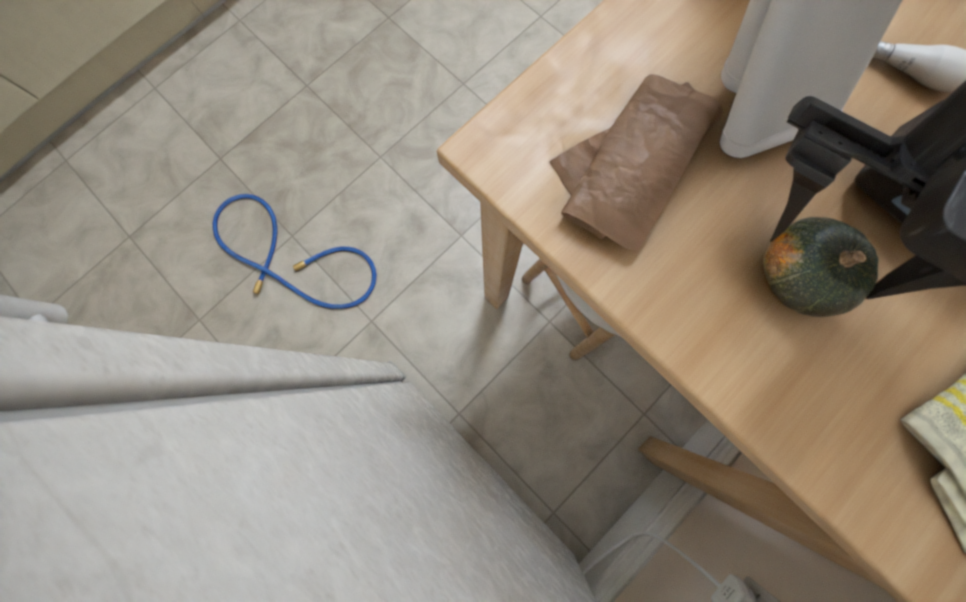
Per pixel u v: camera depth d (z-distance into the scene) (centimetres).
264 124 122.0
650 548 85.2
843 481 32.4
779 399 33.6
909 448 32.8
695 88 38.9
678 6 40.6
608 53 39.7
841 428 33.1
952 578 30.8
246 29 128.2
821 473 32.5
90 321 112.0
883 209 36.5
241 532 21.5
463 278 112.6
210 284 113.4
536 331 109.7
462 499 59.0
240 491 23.9
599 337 82.7
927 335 34.4
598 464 103.3
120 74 123.7
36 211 118.2
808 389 33.7
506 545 58.3
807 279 31.0
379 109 122.3
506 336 109.5
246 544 21.1
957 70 35.6
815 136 26.0
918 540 31.5
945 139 22.7
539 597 51.8
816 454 32.8
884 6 28.0
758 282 35.4
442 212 116.1
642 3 40.7
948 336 34.3
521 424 105.4
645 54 39.7
